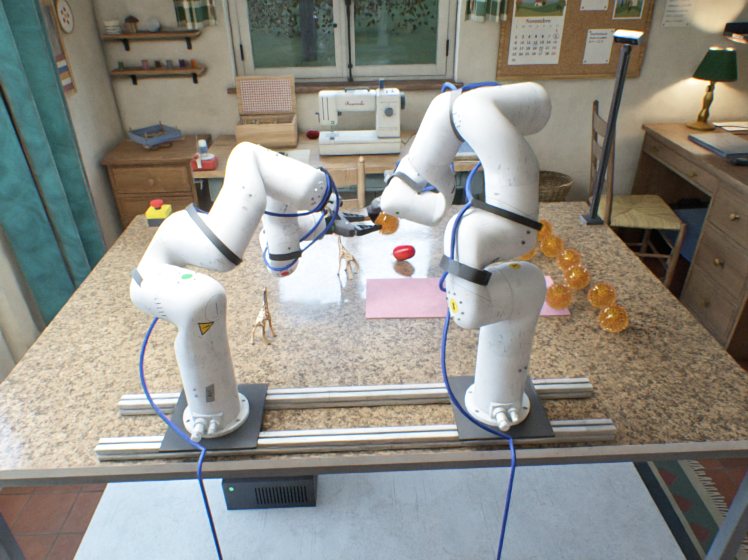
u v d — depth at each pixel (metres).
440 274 1.635
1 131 1.755
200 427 1.025
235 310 1.489
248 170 0.995
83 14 2.693
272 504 1.624
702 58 3.011
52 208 1.901
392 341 1.359
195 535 1.563
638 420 1.119
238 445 1.032
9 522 1.874
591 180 3.034
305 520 1.598
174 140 2.913
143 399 1.158
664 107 3.141
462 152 2.678
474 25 2.893
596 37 2.930
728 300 2.489
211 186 2.682
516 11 2.853
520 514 1.603
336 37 2.995
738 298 2.422
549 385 1.167
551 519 1.587
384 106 2.647
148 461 1.049
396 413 1.147
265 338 1.337
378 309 1.477
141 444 1.046
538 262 1.688
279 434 1.062
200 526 1.587
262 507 1.629
